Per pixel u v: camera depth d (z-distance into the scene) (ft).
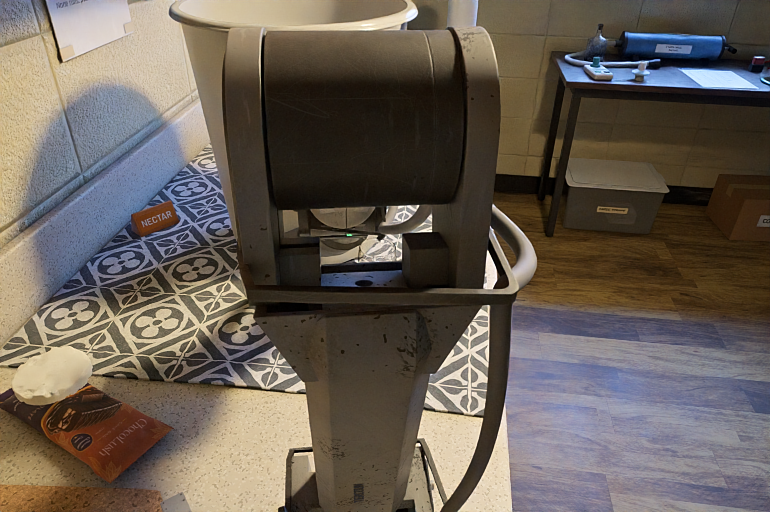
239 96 0.538
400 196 0.617
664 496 5.189
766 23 8.439
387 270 0.773
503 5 8.754
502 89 9.432
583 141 9.726
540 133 9.746
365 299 0.587
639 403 6.129
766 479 5.358
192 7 2.584
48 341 2.354
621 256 8.600
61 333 2.397
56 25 2.576
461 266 0.638
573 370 6.535
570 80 7.596
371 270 0.771
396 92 0.556
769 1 8.284
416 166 0.582
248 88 0.539
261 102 0.544
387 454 0.824
